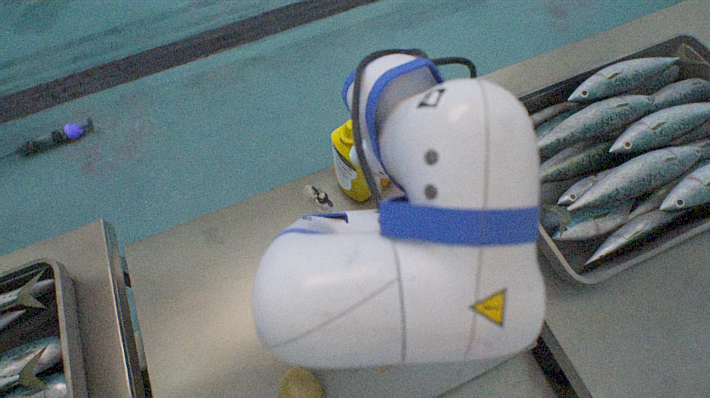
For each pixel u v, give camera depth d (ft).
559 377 3.847
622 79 2.390
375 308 0.657
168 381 2.024
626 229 2.151
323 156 5.845
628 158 2.462
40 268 2.123
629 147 2.221
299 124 6.110
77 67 6.770
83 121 6.255
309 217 1.267
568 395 3.816
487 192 0.632
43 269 2.127
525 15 7.020
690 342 2.031
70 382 1.810
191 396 1.990
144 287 2.242
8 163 5.948
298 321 0.664
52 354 1.967
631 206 2.267
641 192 2.111
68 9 7.433
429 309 0.657
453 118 0.648
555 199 2.353
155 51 6.888
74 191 5.703
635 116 2.309
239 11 7.264
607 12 7.003
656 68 2.459
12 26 7.277
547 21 6.941
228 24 7.135
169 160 5.889
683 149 2.182
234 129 6.103
